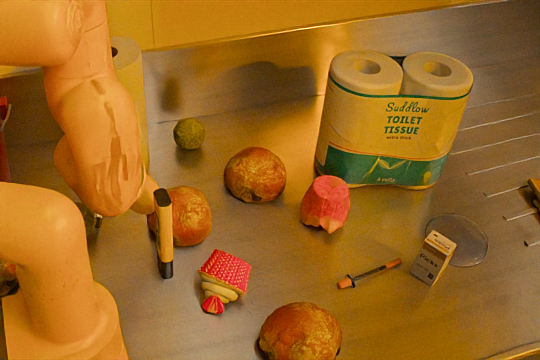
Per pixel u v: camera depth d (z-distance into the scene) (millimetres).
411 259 666
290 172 846
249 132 943
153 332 660
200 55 922
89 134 535
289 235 745
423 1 894
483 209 701
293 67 950
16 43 437
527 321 548
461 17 903
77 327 563
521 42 947
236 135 942
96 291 639
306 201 745
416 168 733
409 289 630
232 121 976
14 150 1010
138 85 793
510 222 670
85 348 578
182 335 650
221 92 973
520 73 939
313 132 913
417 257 629
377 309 619
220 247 751
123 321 681
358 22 899
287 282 682
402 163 737
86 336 582
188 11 883
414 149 715
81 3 477
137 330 667
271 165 787
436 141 695
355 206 762
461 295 602
